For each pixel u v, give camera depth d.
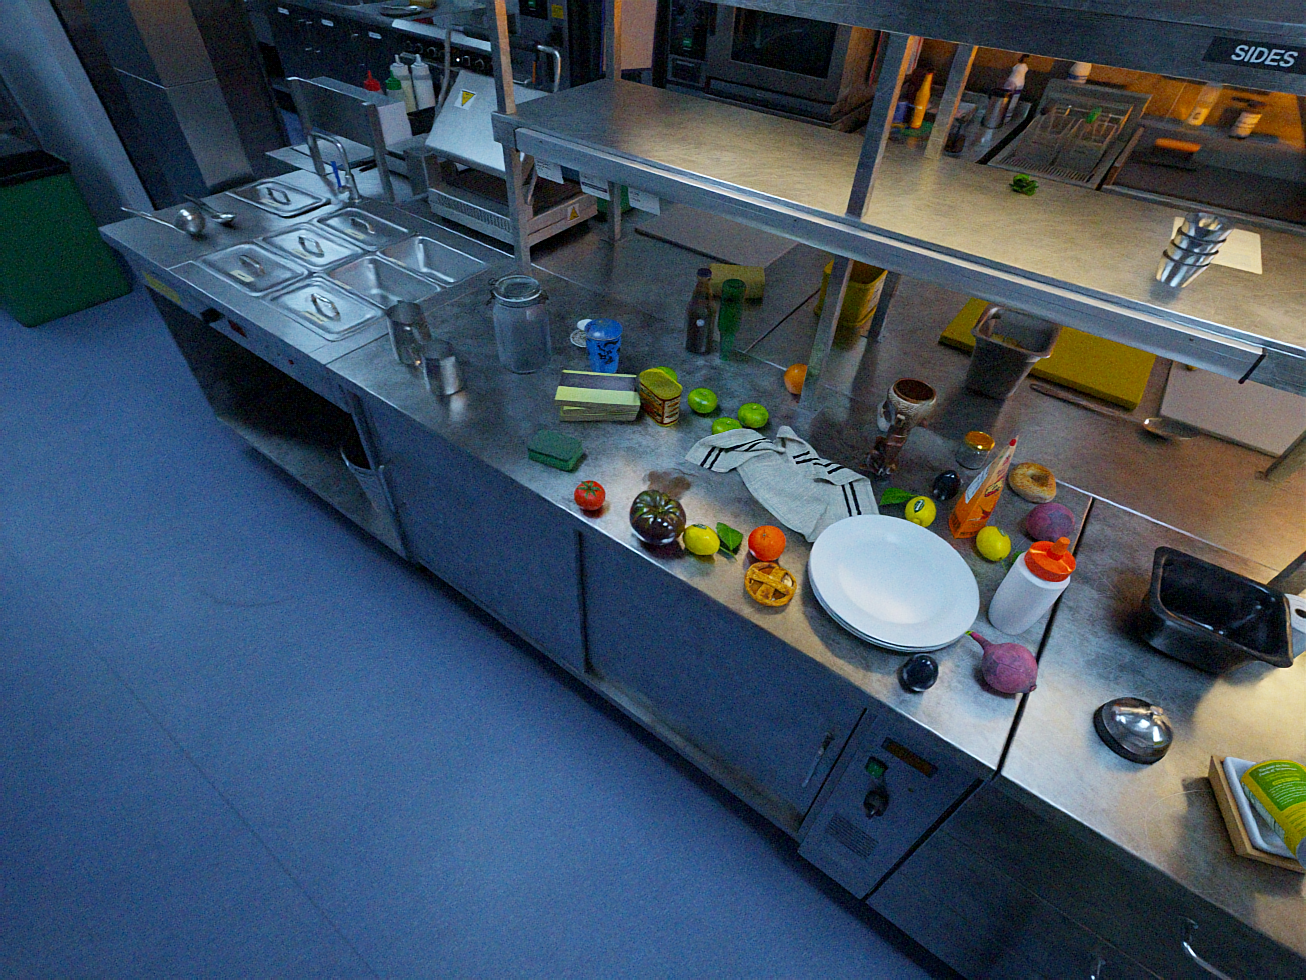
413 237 1.988
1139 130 2.783
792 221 1.183
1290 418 1.469
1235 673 1.016
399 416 1.419
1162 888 0.830
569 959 1.465
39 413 2.719
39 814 1.643
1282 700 0.987
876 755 1.092
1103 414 1.477
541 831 1.649
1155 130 2.763
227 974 1.429
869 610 1.047
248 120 3.437
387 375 1.488
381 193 2.221
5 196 2.878
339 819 1.654
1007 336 1.526
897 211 1.171
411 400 1.426
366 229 2.024
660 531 1.102
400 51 4.293
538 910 1.529
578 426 1.383
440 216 2.108
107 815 1.645
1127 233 1.132
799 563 1.139
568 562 1.435
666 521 1.103
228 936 1.477
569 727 1.842
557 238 2.025
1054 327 1.452
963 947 1.270
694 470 1.299
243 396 2.517
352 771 1.738
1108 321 0.974
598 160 1.365
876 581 1.089
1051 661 1.019
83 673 1.911
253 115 3.446
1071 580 1.134
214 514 2.360
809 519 1.203
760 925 1.523
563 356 1.568
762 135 1.450
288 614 2.074
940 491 1.240
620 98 1.615
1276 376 0.914
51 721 1.809
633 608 1.419
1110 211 1.200
